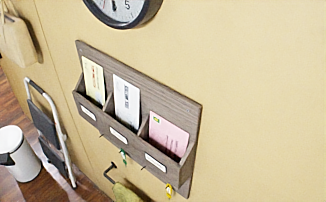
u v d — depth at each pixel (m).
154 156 0.722
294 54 0.375
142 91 0.693
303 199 0.530
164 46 0.564
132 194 1.162
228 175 0.676
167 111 0.667
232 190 0.704
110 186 1.640
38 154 2.144
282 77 0.412
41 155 2.137
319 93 0.379
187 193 0.869
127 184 1.347
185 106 0.605
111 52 0.722
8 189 1.884
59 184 1.941
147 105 0.716
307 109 0.410
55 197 1.858
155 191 1.120
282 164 0.519
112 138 0.865
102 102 0.859
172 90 0.620
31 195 1.859
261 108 0.479
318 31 0.329
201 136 0.659
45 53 1.095
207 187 0.789
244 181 0.643
